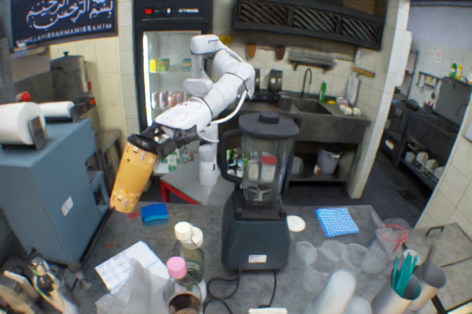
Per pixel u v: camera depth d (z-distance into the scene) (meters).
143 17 1.651
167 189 1.342
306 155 2.936
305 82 2.566
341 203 2.441
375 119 2.085
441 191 1.257
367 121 2.141
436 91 2.891
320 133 2.200
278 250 0.661
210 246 0.788
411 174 3.088
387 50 1.811
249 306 0.600
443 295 0.647
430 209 1.347
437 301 0.630
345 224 0.899
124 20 1.618
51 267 0.437
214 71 2.482
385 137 3.513
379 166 3.253
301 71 2.505
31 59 1.664
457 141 1.128
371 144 2.199
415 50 3.252
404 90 3.677
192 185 1.261
